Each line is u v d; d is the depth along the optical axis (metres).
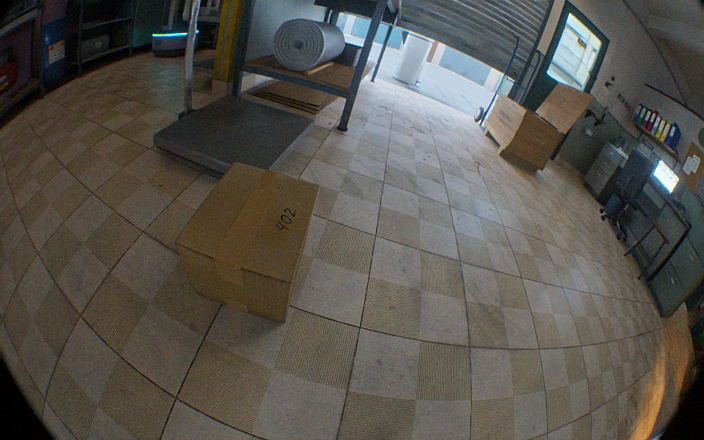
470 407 0.374
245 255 0.362
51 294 0.206
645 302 0.830
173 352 0.318
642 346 0.481
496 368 0.466
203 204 0.410
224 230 0.385
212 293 0.418
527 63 2.014
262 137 0.848
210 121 0.837
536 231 1.080
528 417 0.333
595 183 2.304
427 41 2.684
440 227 0.877
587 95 1.397
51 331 0.147
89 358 0.188
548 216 1.282
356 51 1.621
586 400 0.331
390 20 1.654
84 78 1.025
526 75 2.310
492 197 1.207
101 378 0.177
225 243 0.365
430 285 0.654
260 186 0.497
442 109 2.476
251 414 0.287
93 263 0.347
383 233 0.771
